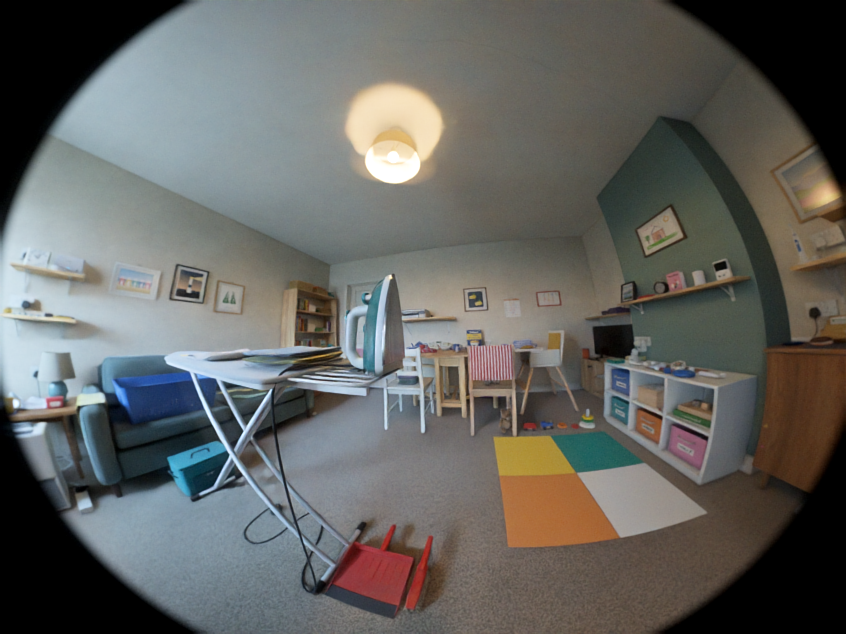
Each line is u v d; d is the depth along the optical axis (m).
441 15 0.290
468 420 1.629
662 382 0.943
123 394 0.440
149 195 0.782
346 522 0.554
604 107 0.636
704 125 0.415
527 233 2.373
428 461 1.046
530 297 2.428
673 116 0.509
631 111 0.600
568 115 0.756
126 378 0.572
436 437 1.353
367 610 0.194
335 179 1.337
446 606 0.217
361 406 2.043
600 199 1.465
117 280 0.677
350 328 0.456
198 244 1.275
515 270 2.517
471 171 1.343
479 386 1.497
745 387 0.384
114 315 0.664
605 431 1.102
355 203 1.685
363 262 3.091
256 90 0.505
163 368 0.848
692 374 0.609
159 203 0.877
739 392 0.393
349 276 3.119
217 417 0.863
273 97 0.577
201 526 0.326
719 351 0.595
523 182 1.440
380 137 0.784
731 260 0.498
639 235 1.120
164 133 0.488
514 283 2.499
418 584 0.279
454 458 1.067
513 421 1.302
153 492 0.360
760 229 0.373
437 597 0.249
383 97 0.713
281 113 0.689
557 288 2.358
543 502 0.615
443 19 0.309
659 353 1.043
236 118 0.622
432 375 2.591
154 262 0.931
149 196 0.784
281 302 2.259
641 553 0.231
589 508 0.513
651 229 0.992
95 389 0.412
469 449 1.161
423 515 0.619
